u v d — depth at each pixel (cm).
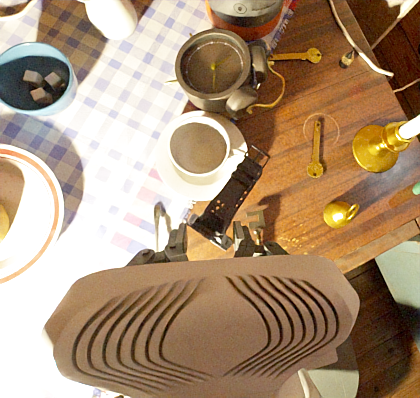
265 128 46.6
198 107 44.2
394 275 102.7
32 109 41.0
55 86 40.8
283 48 49.3
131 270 8.5
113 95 44.4
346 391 83.3
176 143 40.3
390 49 111.4
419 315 97.7
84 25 45.6
